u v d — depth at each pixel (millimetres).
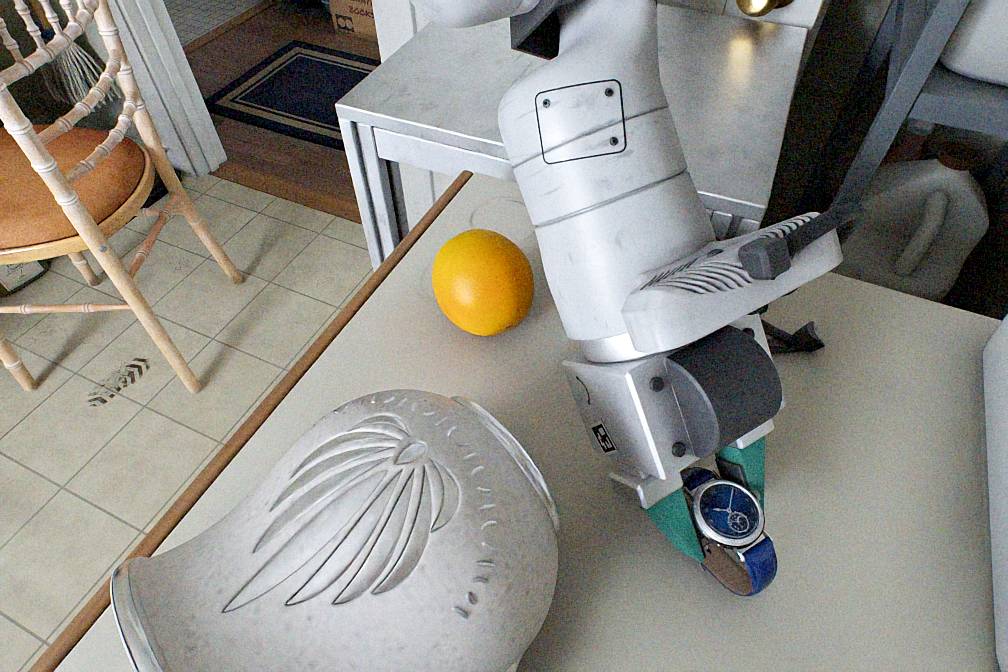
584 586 303
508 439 241
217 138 2017
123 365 1516
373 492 202
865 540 319
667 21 735
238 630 185
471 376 386
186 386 1437
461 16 236
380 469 206
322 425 235
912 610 296
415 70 655
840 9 931
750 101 615
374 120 606
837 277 444
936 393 379
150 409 1433
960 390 380
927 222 764
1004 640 277
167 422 1410
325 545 196
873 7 912
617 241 234
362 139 631
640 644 286
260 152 2112
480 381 384
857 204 223
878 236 841
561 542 318
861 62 969
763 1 691
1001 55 603
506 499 214
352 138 635
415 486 203
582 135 229
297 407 371
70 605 1151
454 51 684
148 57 1708
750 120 592
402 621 192
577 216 238
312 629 188
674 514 274
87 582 1178
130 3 1614
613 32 231
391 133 612
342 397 376
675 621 293
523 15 261
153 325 1302
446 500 203
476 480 211
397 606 192
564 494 335
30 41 1890
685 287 196
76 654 283
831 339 407
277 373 1501
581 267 243
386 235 727
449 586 196
